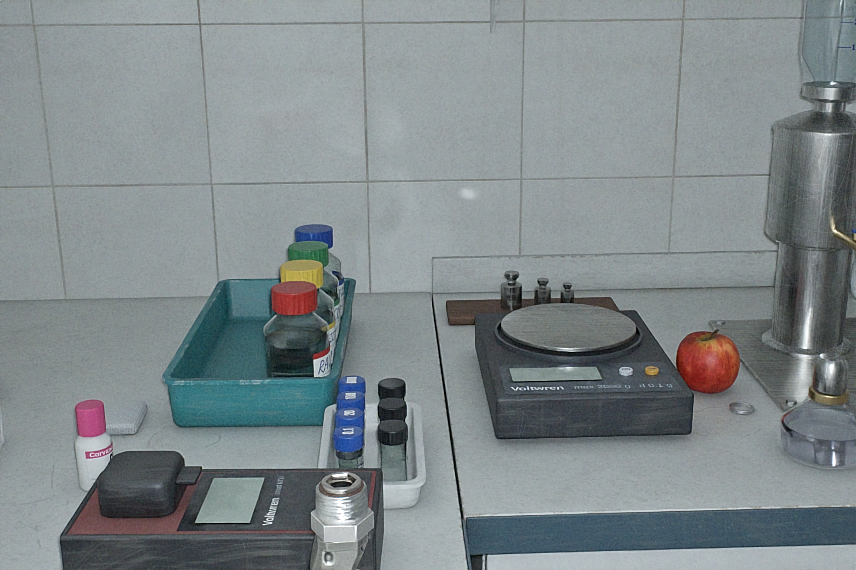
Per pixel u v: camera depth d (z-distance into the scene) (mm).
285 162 1451
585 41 1422
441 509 932
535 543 929
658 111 1454
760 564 975
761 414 1114
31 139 1427
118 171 1444
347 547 686
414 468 973
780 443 1028
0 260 1473
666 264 1504
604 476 988
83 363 1262
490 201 1480
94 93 1413
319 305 1213
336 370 1089
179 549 782
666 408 1044
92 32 1390
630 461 1016
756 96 1455
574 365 1109
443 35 1411
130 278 1489
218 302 1329
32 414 1127
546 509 931
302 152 1448
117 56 1400
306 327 1140
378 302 1467
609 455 1028
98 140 1431
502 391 1048
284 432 1080
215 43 1401
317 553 690
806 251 1222
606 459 1020
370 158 1455
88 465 957
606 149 1466
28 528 908
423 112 1440
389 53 1415
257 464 1015
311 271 1153
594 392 1043
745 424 1092
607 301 1427
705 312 1419
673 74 1441
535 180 1475
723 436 1066
